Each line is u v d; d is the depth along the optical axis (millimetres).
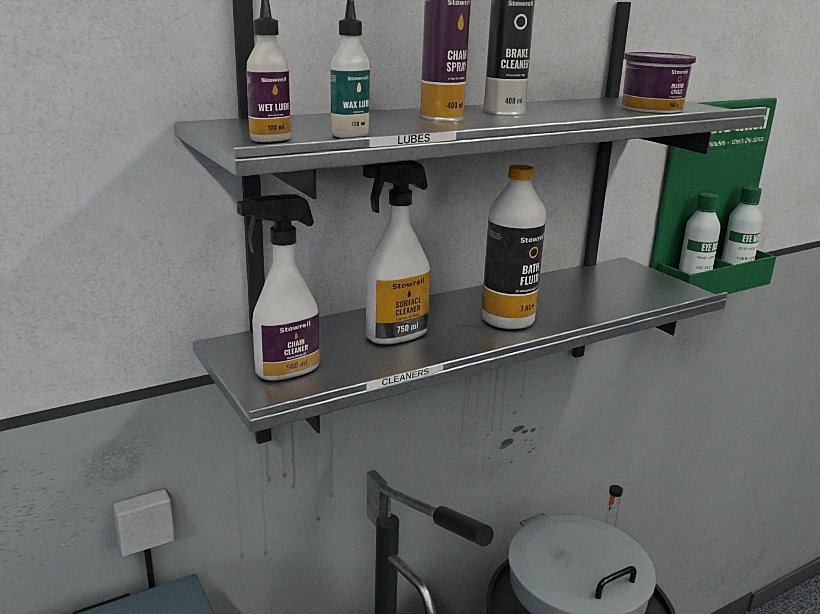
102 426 1099
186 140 958
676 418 1845
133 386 1102
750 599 2409
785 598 2482
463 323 1209
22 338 1000
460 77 1052
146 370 1104
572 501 1746
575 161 1387
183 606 1123
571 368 1582
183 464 1189
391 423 1381
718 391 1898
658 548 2015
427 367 1041
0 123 901
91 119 950
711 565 2200
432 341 1144
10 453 1044
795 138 1699
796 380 2078
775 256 1650
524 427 1571
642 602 1289
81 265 1006
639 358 1688
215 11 981
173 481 1191
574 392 1614
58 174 953
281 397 976
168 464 1176
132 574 1212
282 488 1305
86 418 1082
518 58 1102
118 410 1103
